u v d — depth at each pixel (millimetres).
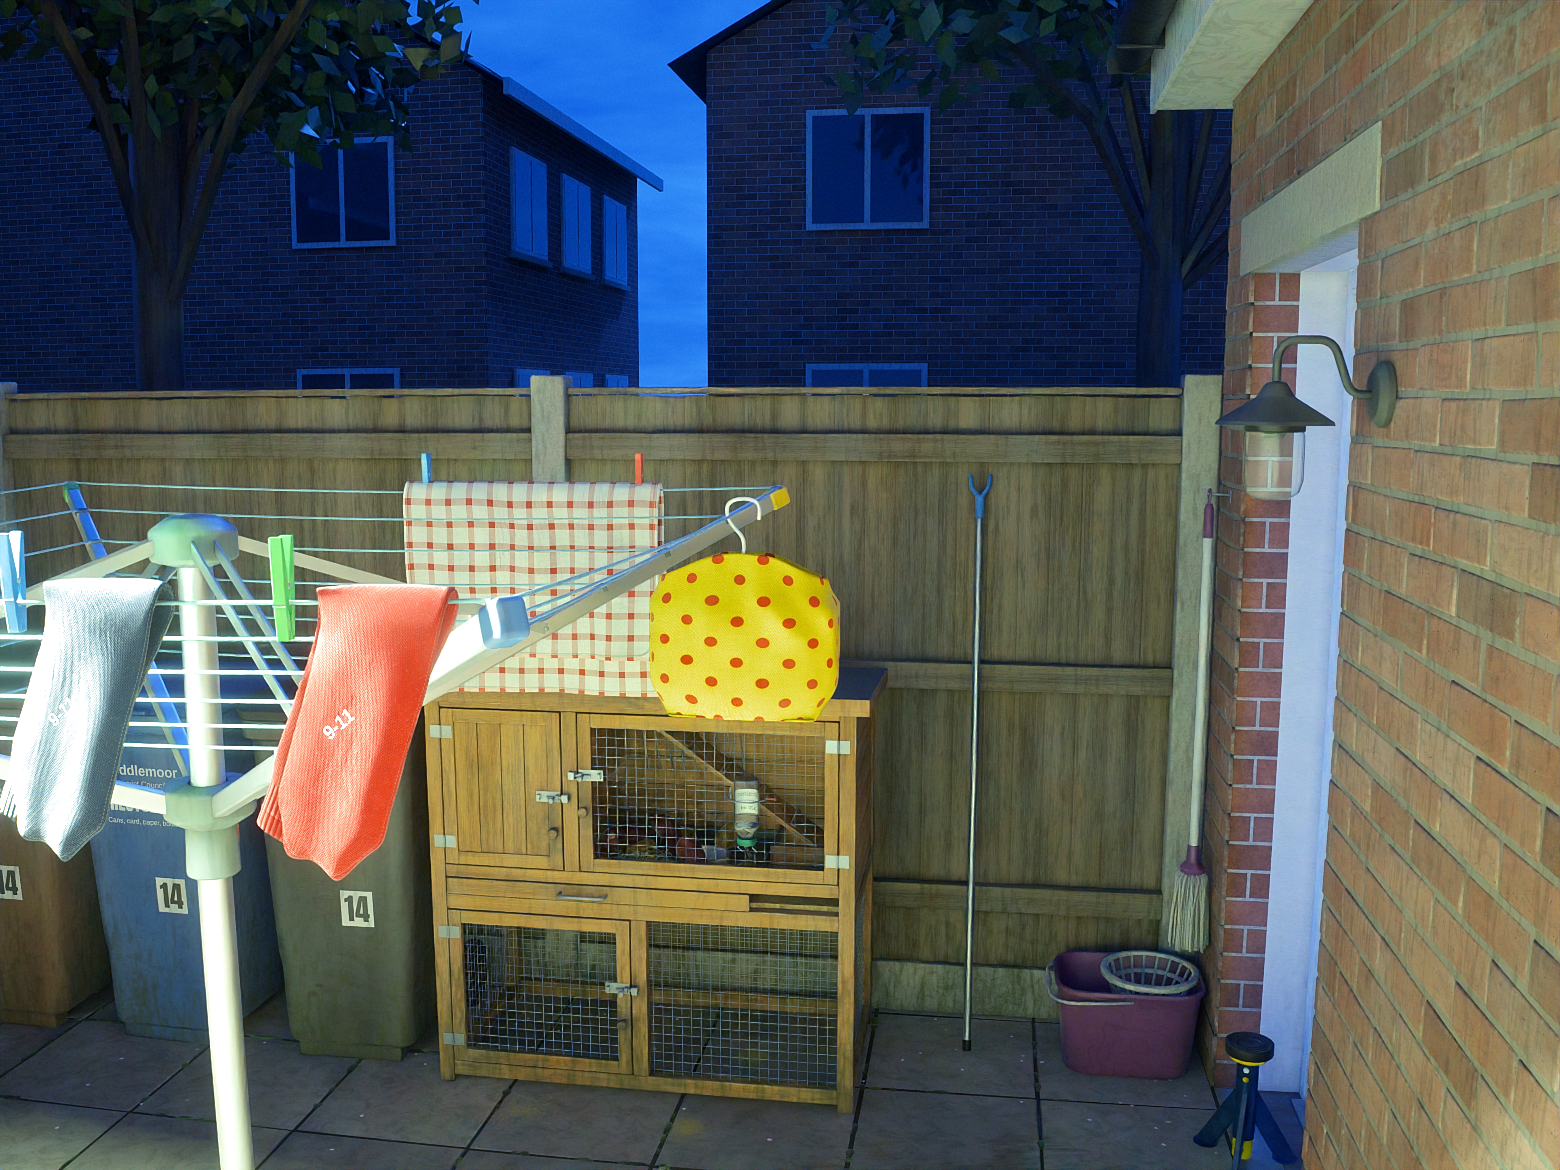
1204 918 3631
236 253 14912
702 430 3923
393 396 14812
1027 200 13104
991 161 13104
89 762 983
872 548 3892
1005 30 7024
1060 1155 3249
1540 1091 1458
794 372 13668
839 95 13234
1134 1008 3561
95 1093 3506
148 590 970
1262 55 3053
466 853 3511
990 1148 3285
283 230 14794
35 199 15194
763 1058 3748
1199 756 3581
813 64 13231
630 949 3490
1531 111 1546
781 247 13519
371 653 944
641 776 3982
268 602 965
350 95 8252
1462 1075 1703
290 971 3692
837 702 3254
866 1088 3587
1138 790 3870
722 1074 3509
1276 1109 3446
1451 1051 1748
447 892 3533
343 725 953
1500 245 1645
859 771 3493
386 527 4106
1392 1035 2007
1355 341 2313
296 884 3637
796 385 13683
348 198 14588
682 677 1855
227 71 8765
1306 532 3339
